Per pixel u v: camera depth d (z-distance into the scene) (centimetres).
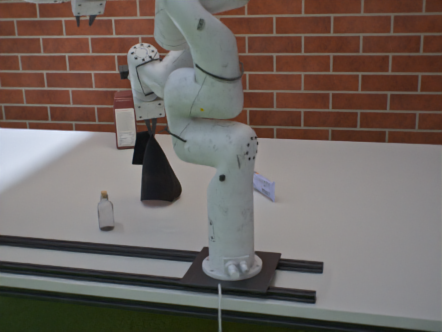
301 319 128.0
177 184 184.2
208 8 118.4
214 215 130.2
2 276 142.5
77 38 276.1
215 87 119.2
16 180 206.6
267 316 129.8
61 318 272.0
